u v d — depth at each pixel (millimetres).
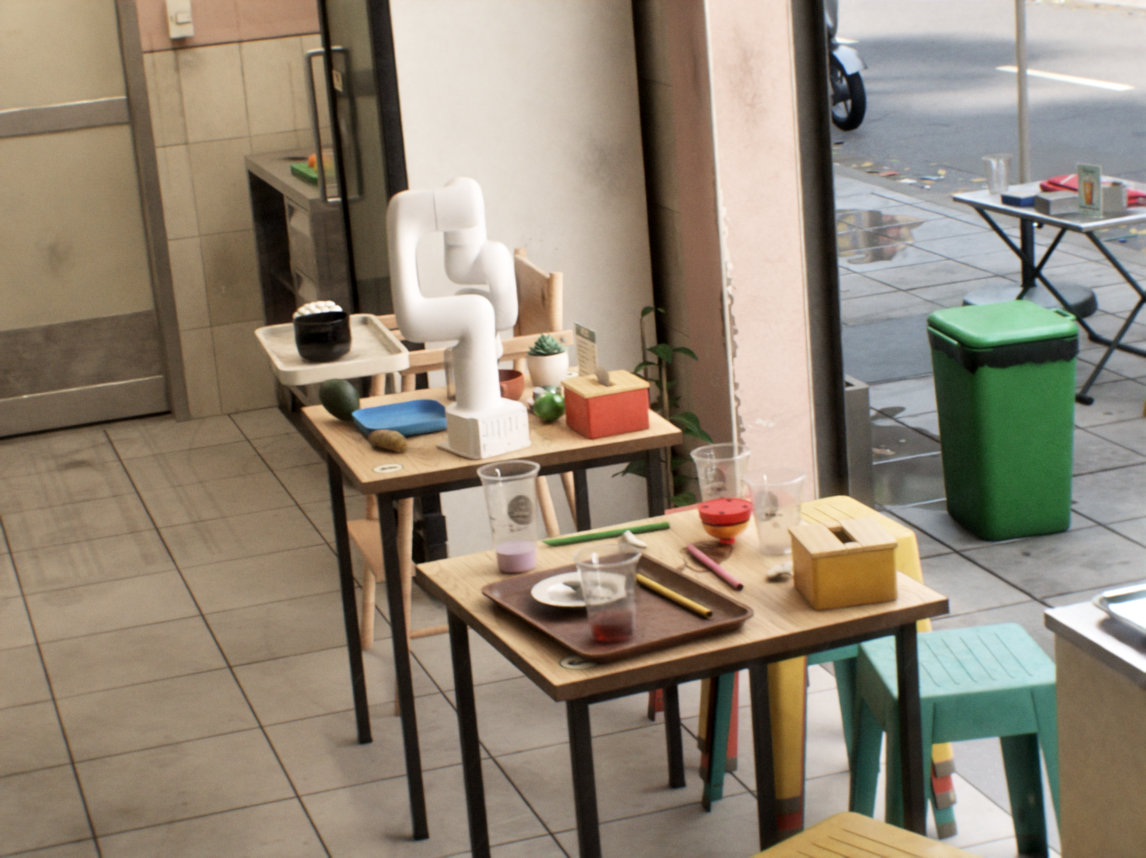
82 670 5377
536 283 4972
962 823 4212
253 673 5265
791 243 5248
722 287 5224
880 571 3270
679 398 5344
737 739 4513
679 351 5265
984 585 5426
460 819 4409
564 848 4249
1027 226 7991
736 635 3206
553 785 4525
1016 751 4006
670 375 5676
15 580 6080
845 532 3338
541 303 4953
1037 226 8052
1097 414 6755
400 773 4644
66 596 5916
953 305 8288
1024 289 7414
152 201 7380
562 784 4526
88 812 4590
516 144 5385
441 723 4881
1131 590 2952
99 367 7579
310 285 6710
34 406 7538
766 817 3900
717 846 4204
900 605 3267
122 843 4432
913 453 6525
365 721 4797
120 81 7391
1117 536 5688
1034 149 12185
